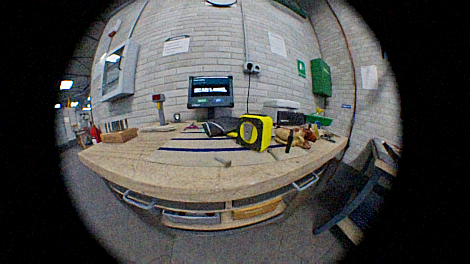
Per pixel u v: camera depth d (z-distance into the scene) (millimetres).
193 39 455
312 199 570
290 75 655
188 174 108
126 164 92
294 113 401
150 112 558
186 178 100
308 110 800
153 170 101
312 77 686
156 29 327
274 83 658
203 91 497
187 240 318
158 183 80
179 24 369
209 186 91
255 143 165
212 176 109
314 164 123
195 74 552
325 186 646
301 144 168
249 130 169
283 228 392
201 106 501
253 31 491
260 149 158
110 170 60
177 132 309
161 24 319
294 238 257
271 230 408
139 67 422
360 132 310
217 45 508
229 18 421
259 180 99
